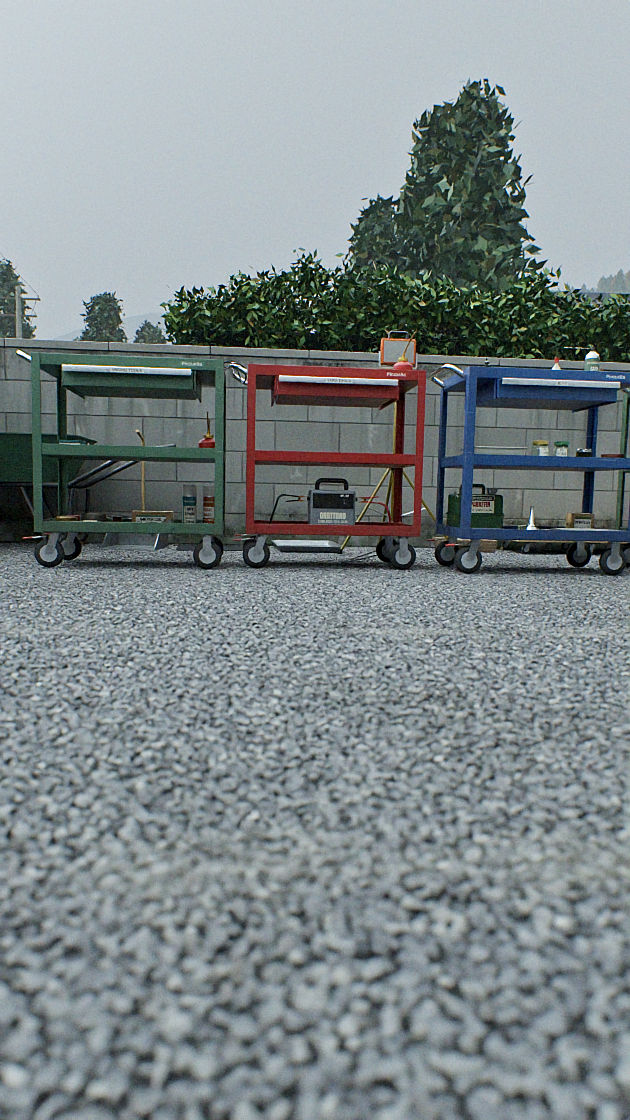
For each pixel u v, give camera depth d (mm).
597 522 4660
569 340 5984
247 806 753
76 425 4292
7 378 4228
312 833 707
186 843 674
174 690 1195
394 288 5867
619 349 6099
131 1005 458
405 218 20547
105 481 4341
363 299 5941
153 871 623
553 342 5845
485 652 1538
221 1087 404
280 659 1422
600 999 474
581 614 2051
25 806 743
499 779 842
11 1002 462
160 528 2942
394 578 2858
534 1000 471
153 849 657
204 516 3307
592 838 698
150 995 476
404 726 1041
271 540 4406
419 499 3099
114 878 610
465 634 1728
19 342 4207
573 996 474
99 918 560
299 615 1927
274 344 5697
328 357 4384
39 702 1096
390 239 25133
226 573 2897
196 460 3099
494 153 19142
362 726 1032
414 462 3084
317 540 4487
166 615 1902
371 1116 384
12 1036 433
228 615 1933
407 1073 416
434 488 4536
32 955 512
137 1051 428
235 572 2941
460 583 2739
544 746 953
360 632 1725
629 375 2992
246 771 850
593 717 1098
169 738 956
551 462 2998
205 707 1103
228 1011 463
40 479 2874
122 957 514
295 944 528
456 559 3041
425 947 522
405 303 5848
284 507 4458
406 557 3158
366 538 4527
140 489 4365
